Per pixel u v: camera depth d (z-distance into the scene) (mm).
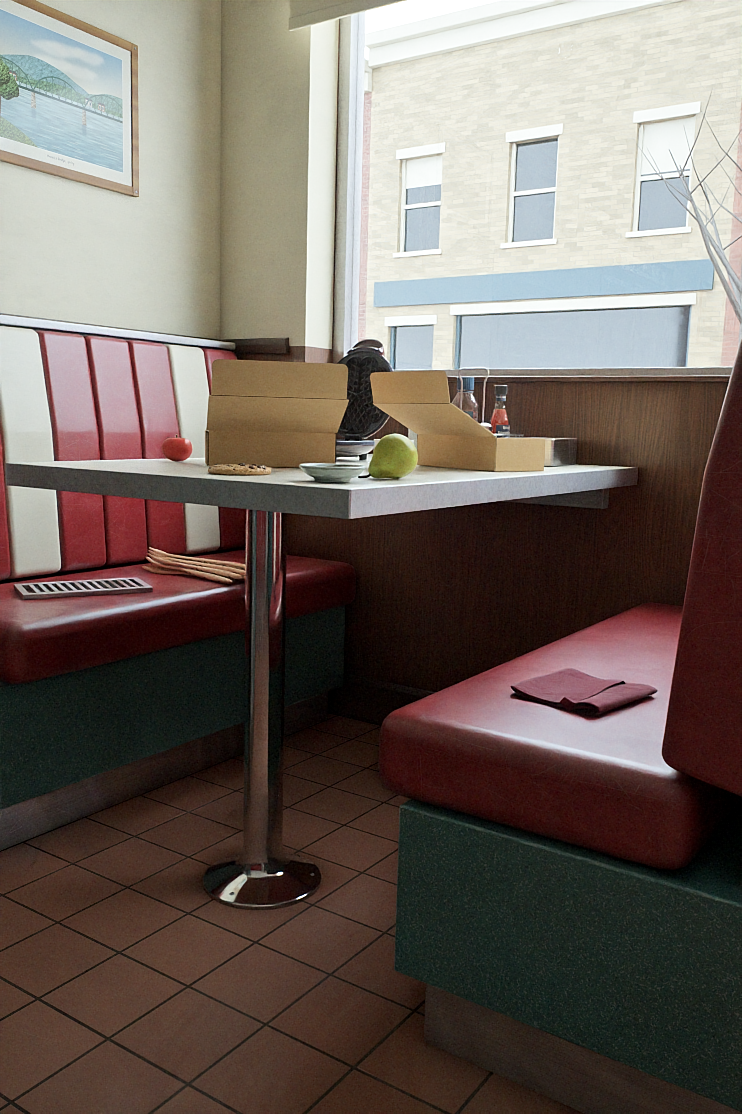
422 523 2540
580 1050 1179
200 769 2298
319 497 1263
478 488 1529
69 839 1908
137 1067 1248
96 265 2477
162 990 1416
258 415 1646
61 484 1560
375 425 2124
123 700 2019
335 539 2709
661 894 1078
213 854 1860
